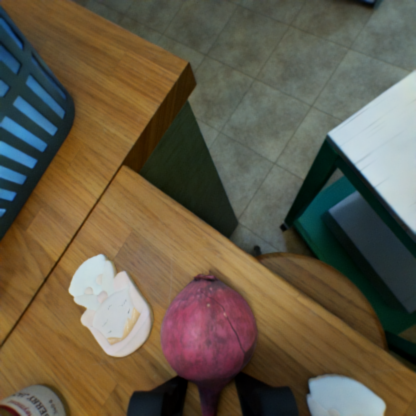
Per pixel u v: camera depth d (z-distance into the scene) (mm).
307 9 1266
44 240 292
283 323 221
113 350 241
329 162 423
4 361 276
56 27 346
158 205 267
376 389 198
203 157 461
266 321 224
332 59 1193
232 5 1369
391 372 198
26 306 282
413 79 366
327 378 199
